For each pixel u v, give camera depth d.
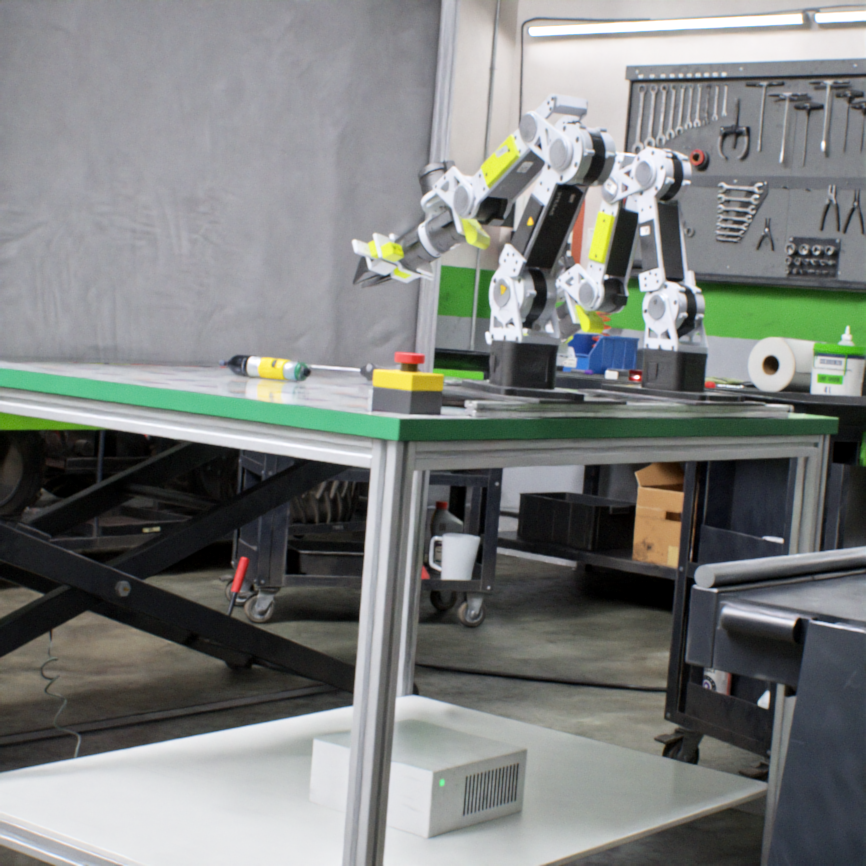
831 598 1.689
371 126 3.714
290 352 3.582
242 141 3.433
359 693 2.360
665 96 7.440
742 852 3.716
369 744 2.350
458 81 7.703
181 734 4.338
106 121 3.159
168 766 3.156
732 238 7.245
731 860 3.654
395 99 3.757
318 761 2.987
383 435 2.319
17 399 2.800
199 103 3.311
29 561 3.782
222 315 3.442
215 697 4.760
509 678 5.302
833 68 6.930
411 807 2.865
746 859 3.669
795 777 1.553
